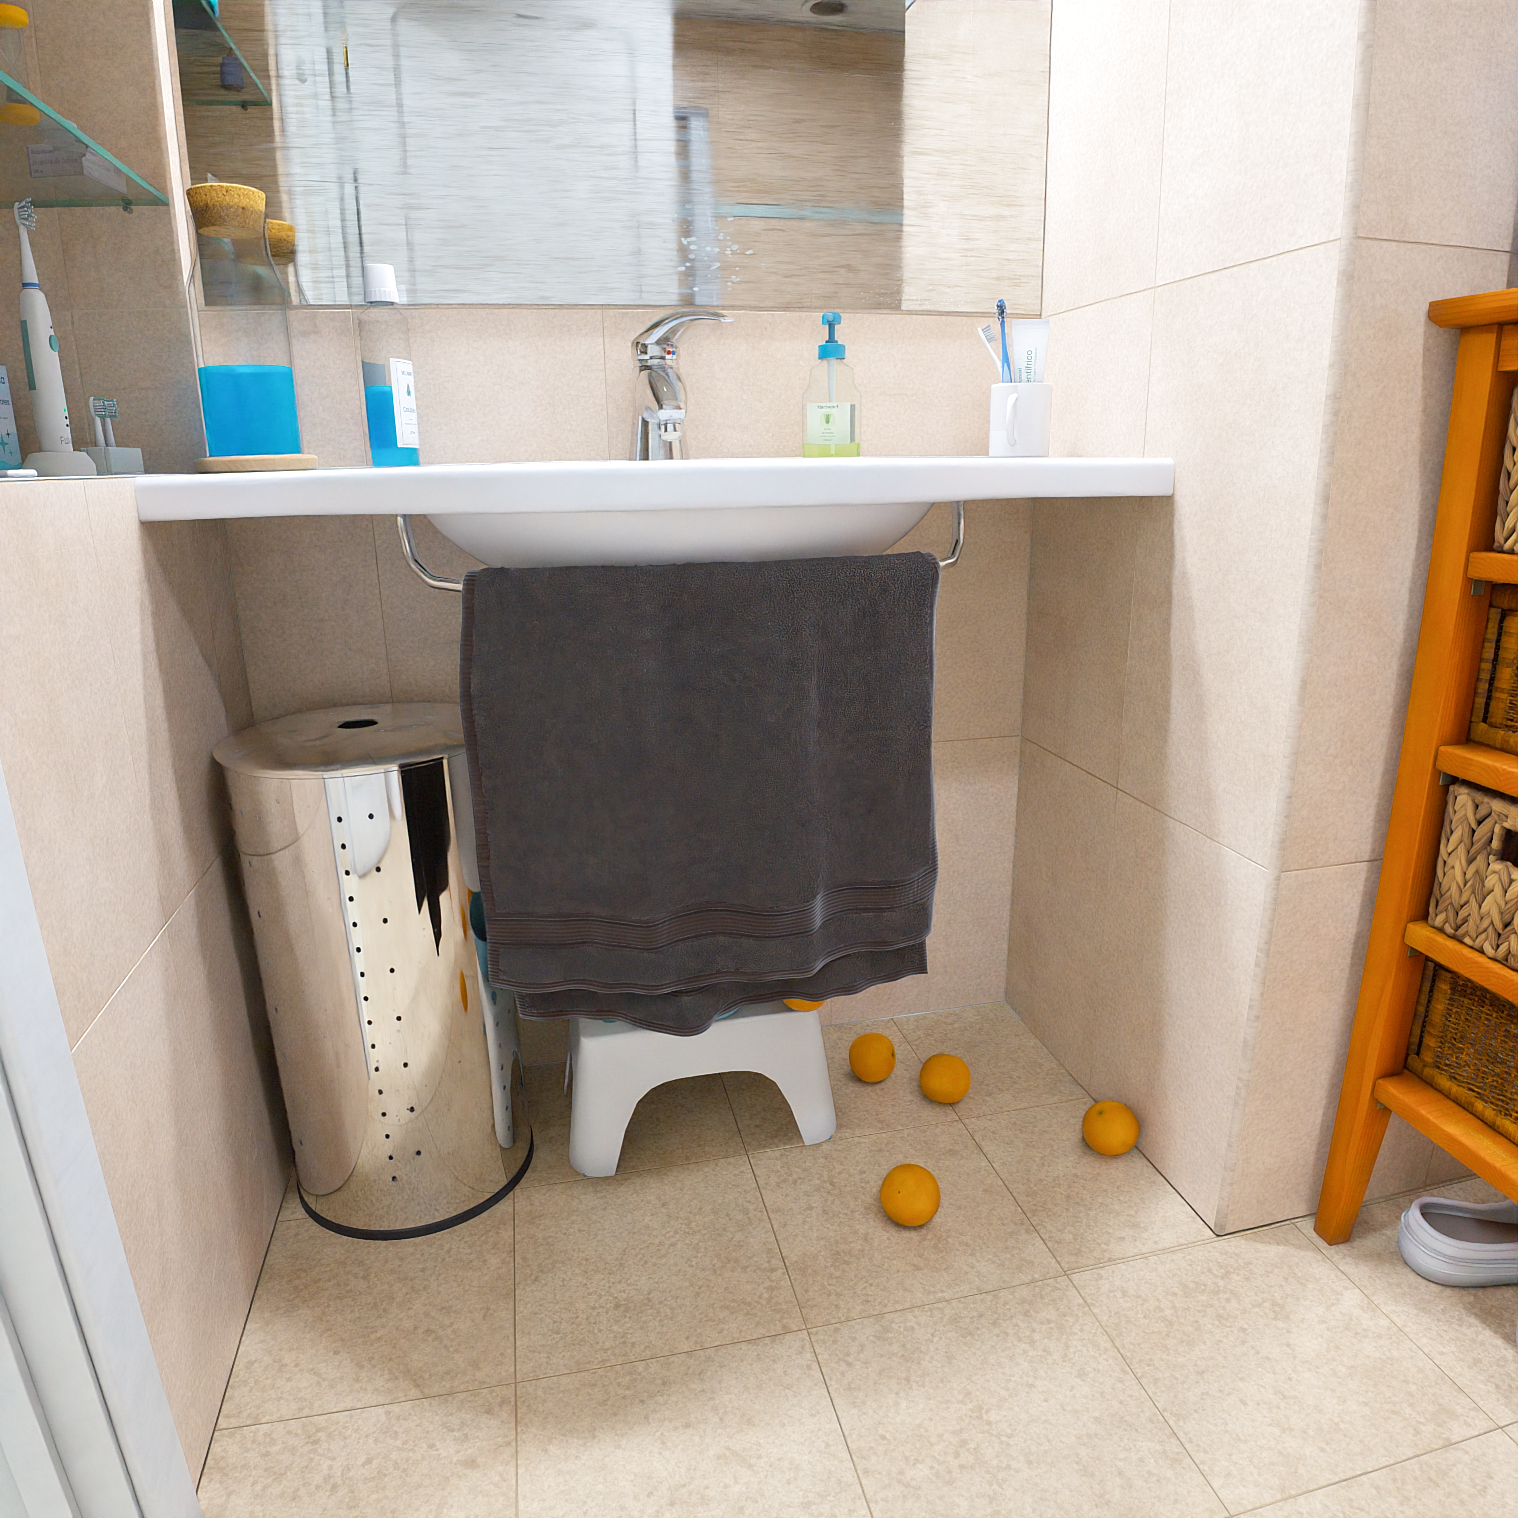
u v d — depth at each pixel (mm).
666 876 992
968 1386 979
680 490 881
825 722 1004
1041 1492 868
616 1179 1286
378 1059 1116
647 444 1243
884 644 999
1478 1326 1018
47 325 902
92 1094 764
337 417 1239
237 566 1259
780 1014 1308
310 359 1214
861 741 1028
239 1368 1000
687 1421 947
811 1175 1289
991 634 1515
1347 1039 1125
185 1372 880
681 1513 857
